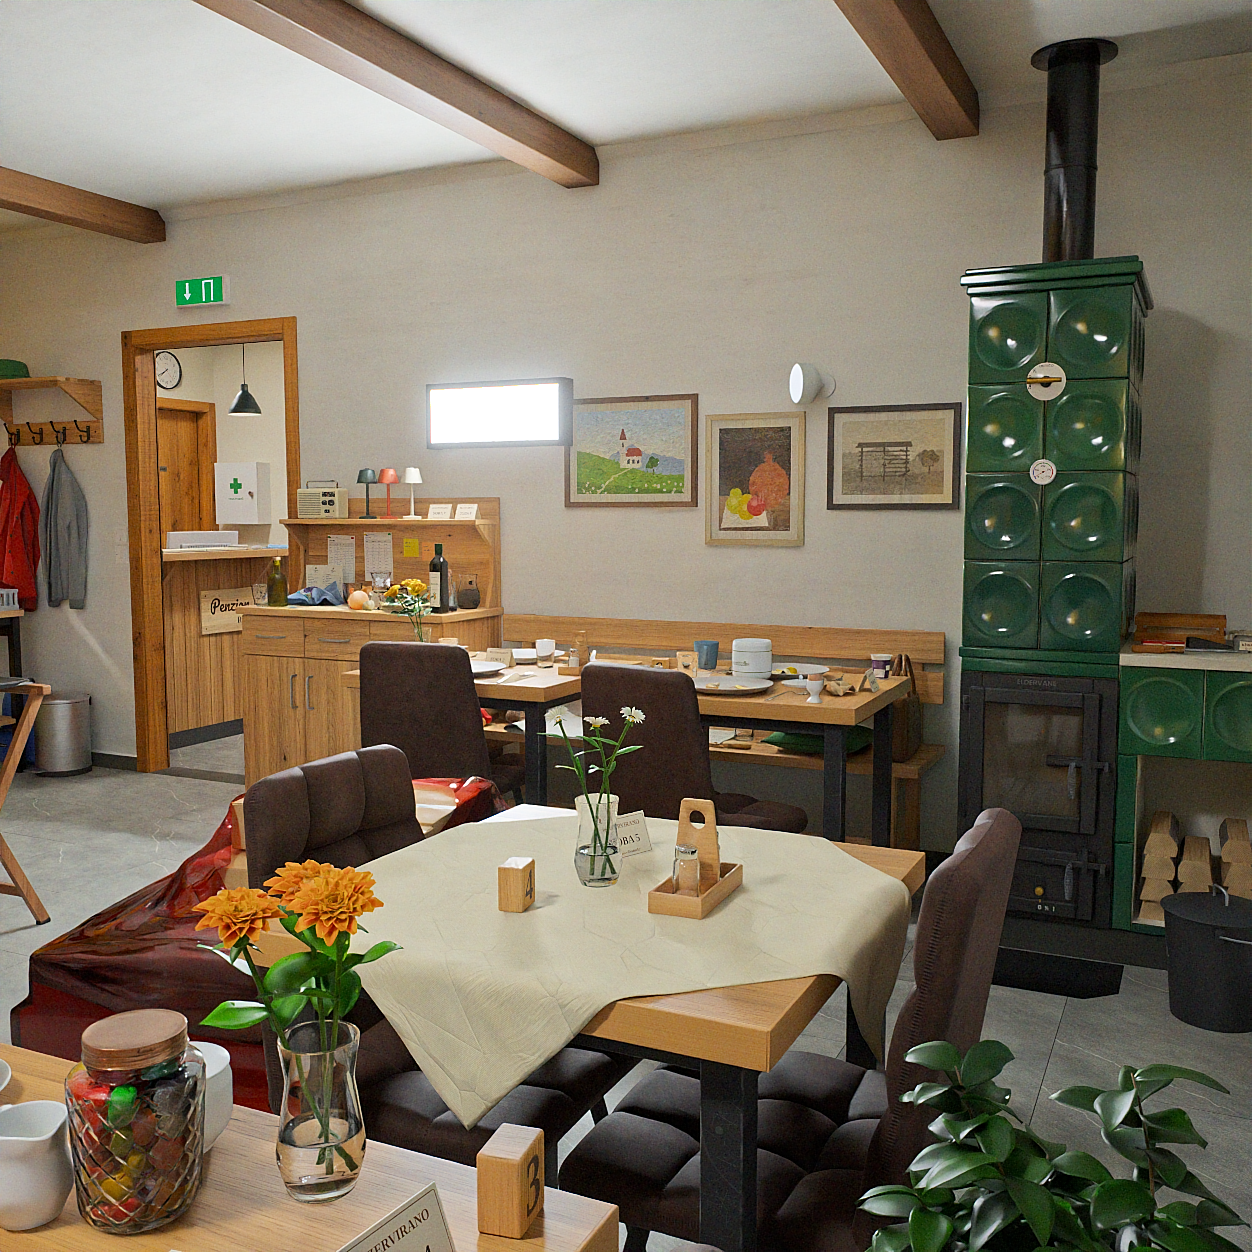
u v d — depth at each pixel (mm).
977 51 3670
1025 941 3544
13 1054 1178
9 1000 3186
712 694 3493
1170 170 3834
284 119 4301
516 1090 1695
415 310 5090
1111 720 3371
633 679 3049
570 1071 1747
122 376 5837
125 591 5943
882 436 4282
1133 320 3421
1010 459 3440
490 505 4976
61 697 5861
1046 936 3517
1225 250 3786
